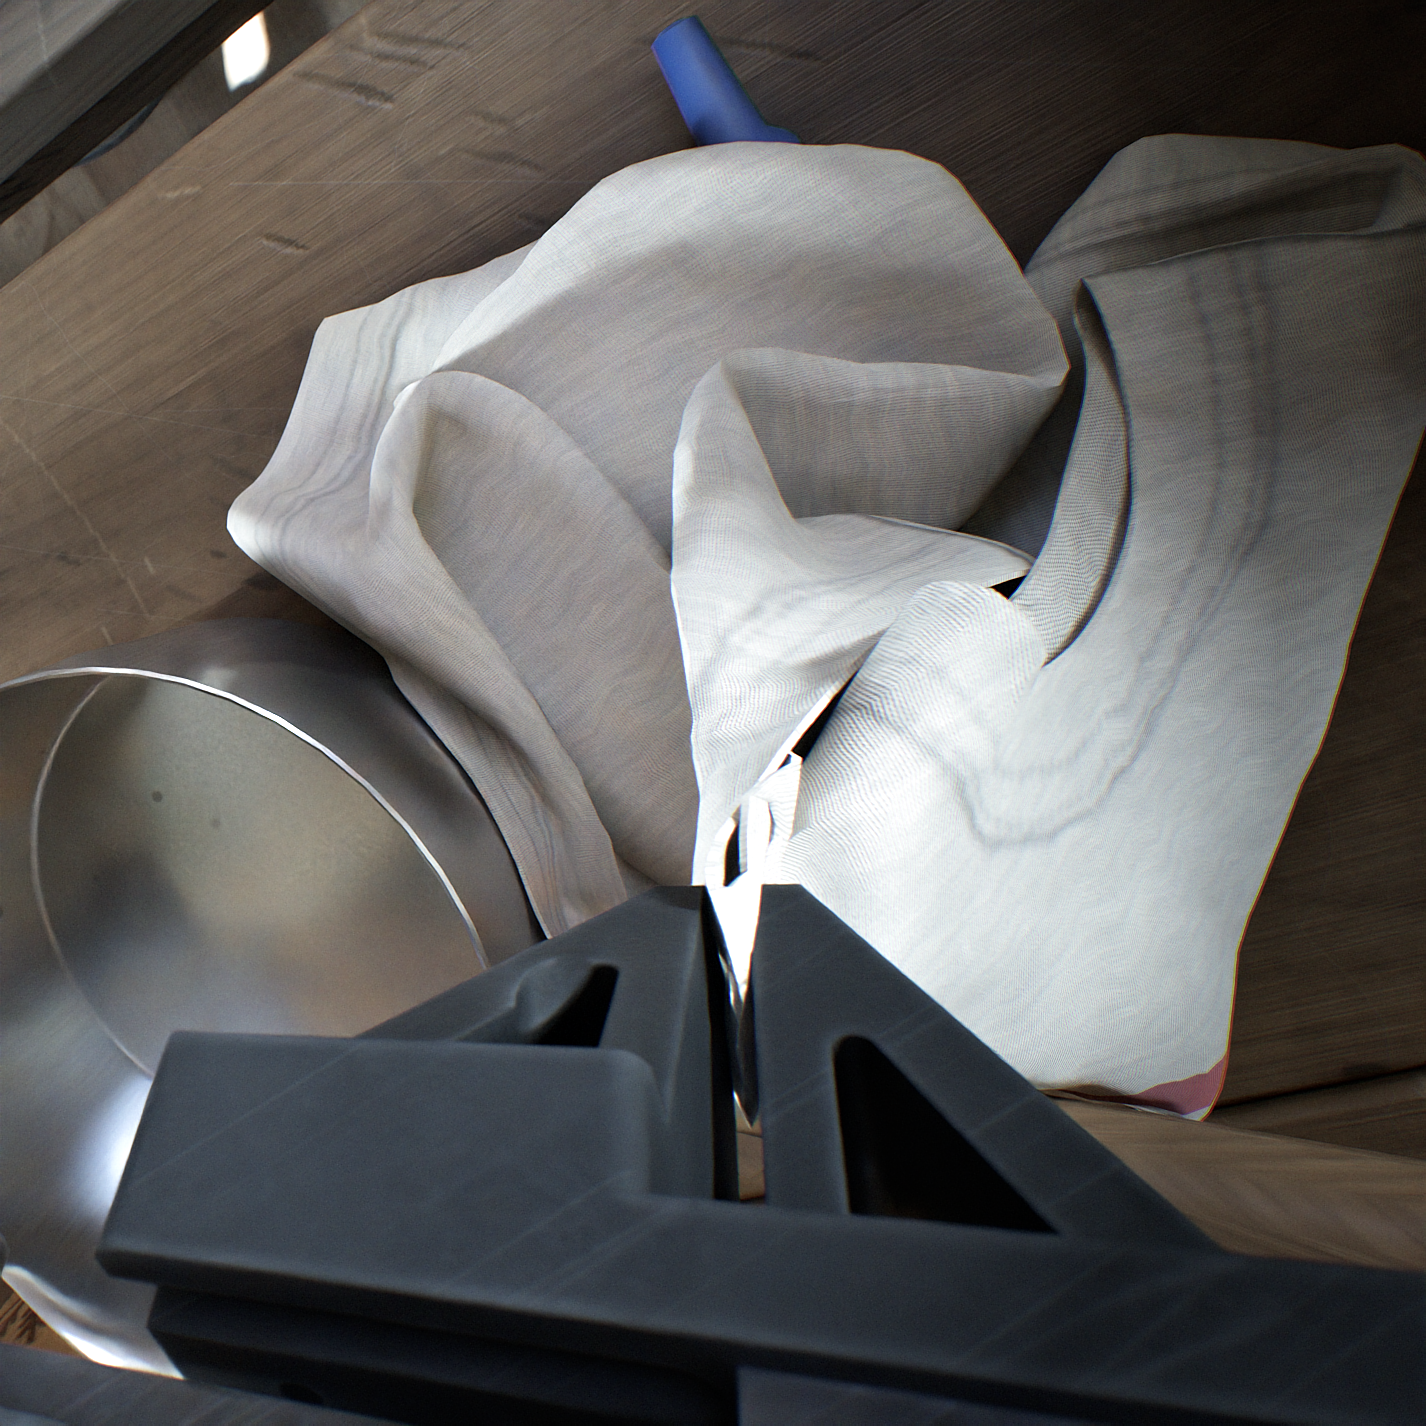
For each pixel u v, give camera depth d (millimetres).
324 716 226
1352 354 185
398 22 268
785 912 106
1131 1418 52
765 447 216
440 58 265
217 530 308
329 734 220
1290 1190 151
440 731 250
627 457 237
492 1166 71
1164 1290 54
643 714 236
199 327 301
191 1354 83
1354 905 220
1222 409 187
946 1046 91
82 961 342
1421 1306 50
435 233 272
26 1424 70
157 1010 334
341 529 252
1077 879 153
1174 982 165
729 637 156
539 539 243
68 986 344
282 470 290
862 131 233
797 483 218
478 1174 71
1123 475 184
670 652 229
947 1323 56
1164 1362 52
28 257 983
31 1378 81
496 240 266
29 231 979
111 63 354
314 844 304
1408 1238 144
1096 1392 52
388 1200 72
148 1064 338
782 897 107
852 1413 57
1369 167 194
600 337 238
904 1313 57
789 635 159
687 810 234
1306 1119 228
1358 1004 222
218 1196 76
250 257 292
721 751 135
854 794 122
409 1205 71
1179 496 182
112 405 316
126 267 307
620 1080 72
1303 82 204
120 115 456
